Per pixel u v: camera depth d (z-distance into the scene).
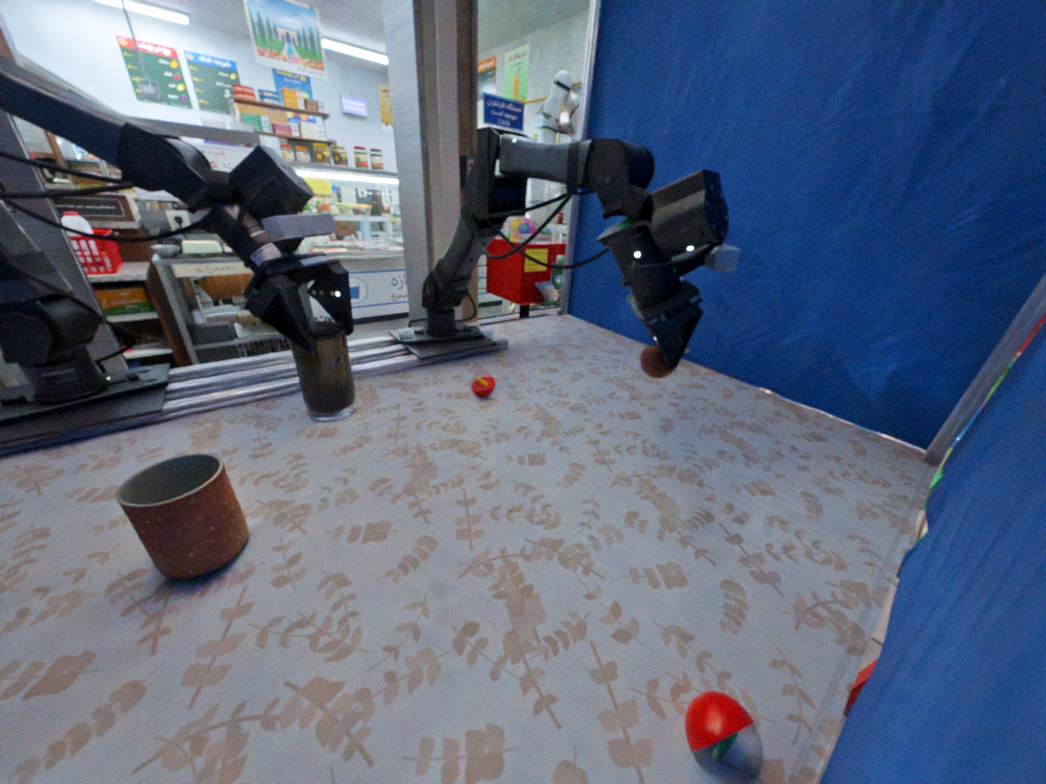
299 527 0.397
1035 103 0.465
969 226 0.527
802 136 0.651
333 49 5.328
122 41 4.518
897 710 0.197
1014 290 0.513
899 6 0.532
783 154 0.677
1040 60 0.457
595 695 0.280
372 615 0.321
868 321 0.639
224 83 5.173
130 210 1.905
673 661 0.304
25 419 0.485
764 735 0.265
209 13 4.452
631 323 1.028
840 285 0.652
